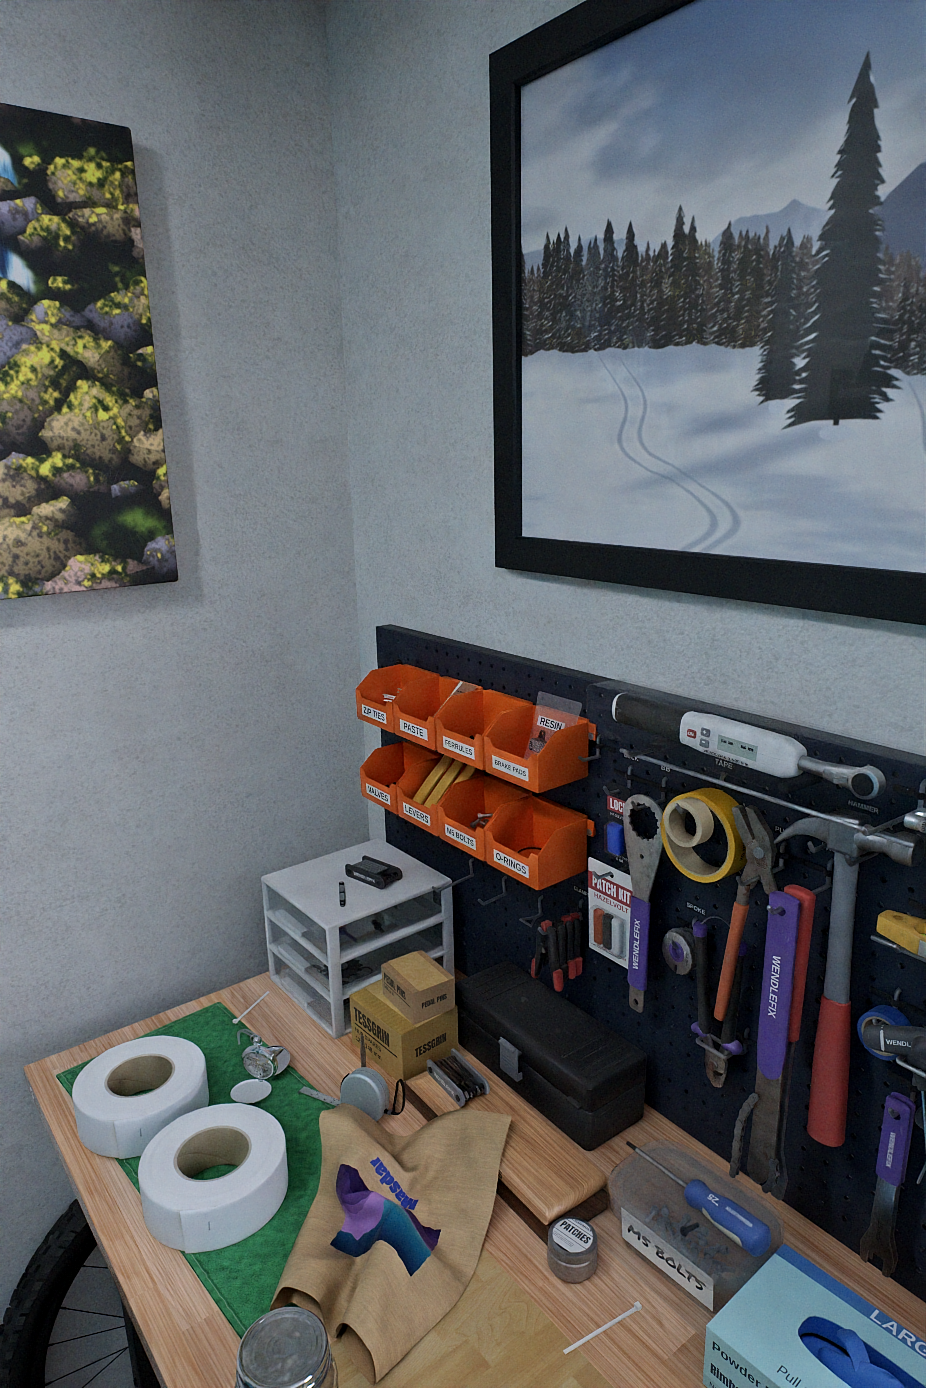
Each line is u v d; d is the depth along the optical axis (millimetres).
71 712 1273
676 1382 789
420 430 1294
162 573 1278
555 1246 887
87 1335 1435
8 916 1276
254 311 1318
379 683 1360
